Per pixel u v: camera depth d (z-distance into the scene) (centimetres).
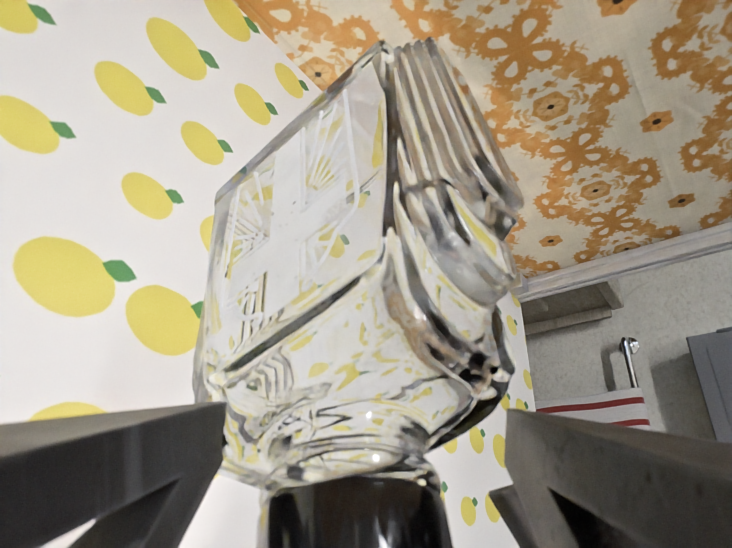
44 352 26.4
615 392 115.4
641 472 5.6
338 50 52.1
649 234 80.3
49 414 25.9
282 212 12.3
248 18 49.0
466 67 53.7
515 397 79.9
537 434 8.2
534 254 85.7
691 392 113.2
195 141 39.1
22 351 25.6
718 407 100.7
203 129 40.1
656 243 82.0
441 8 48.1
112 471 6.1
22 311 26.1
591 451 6.6
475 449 63.7
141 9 38.2
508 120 60.0
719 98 57.0
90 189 31.0
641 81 55.1
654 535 5.3
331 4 47.8
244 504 33.9
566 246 83.5
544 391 131.8
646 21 49.0
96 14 34.8
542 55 52.4
